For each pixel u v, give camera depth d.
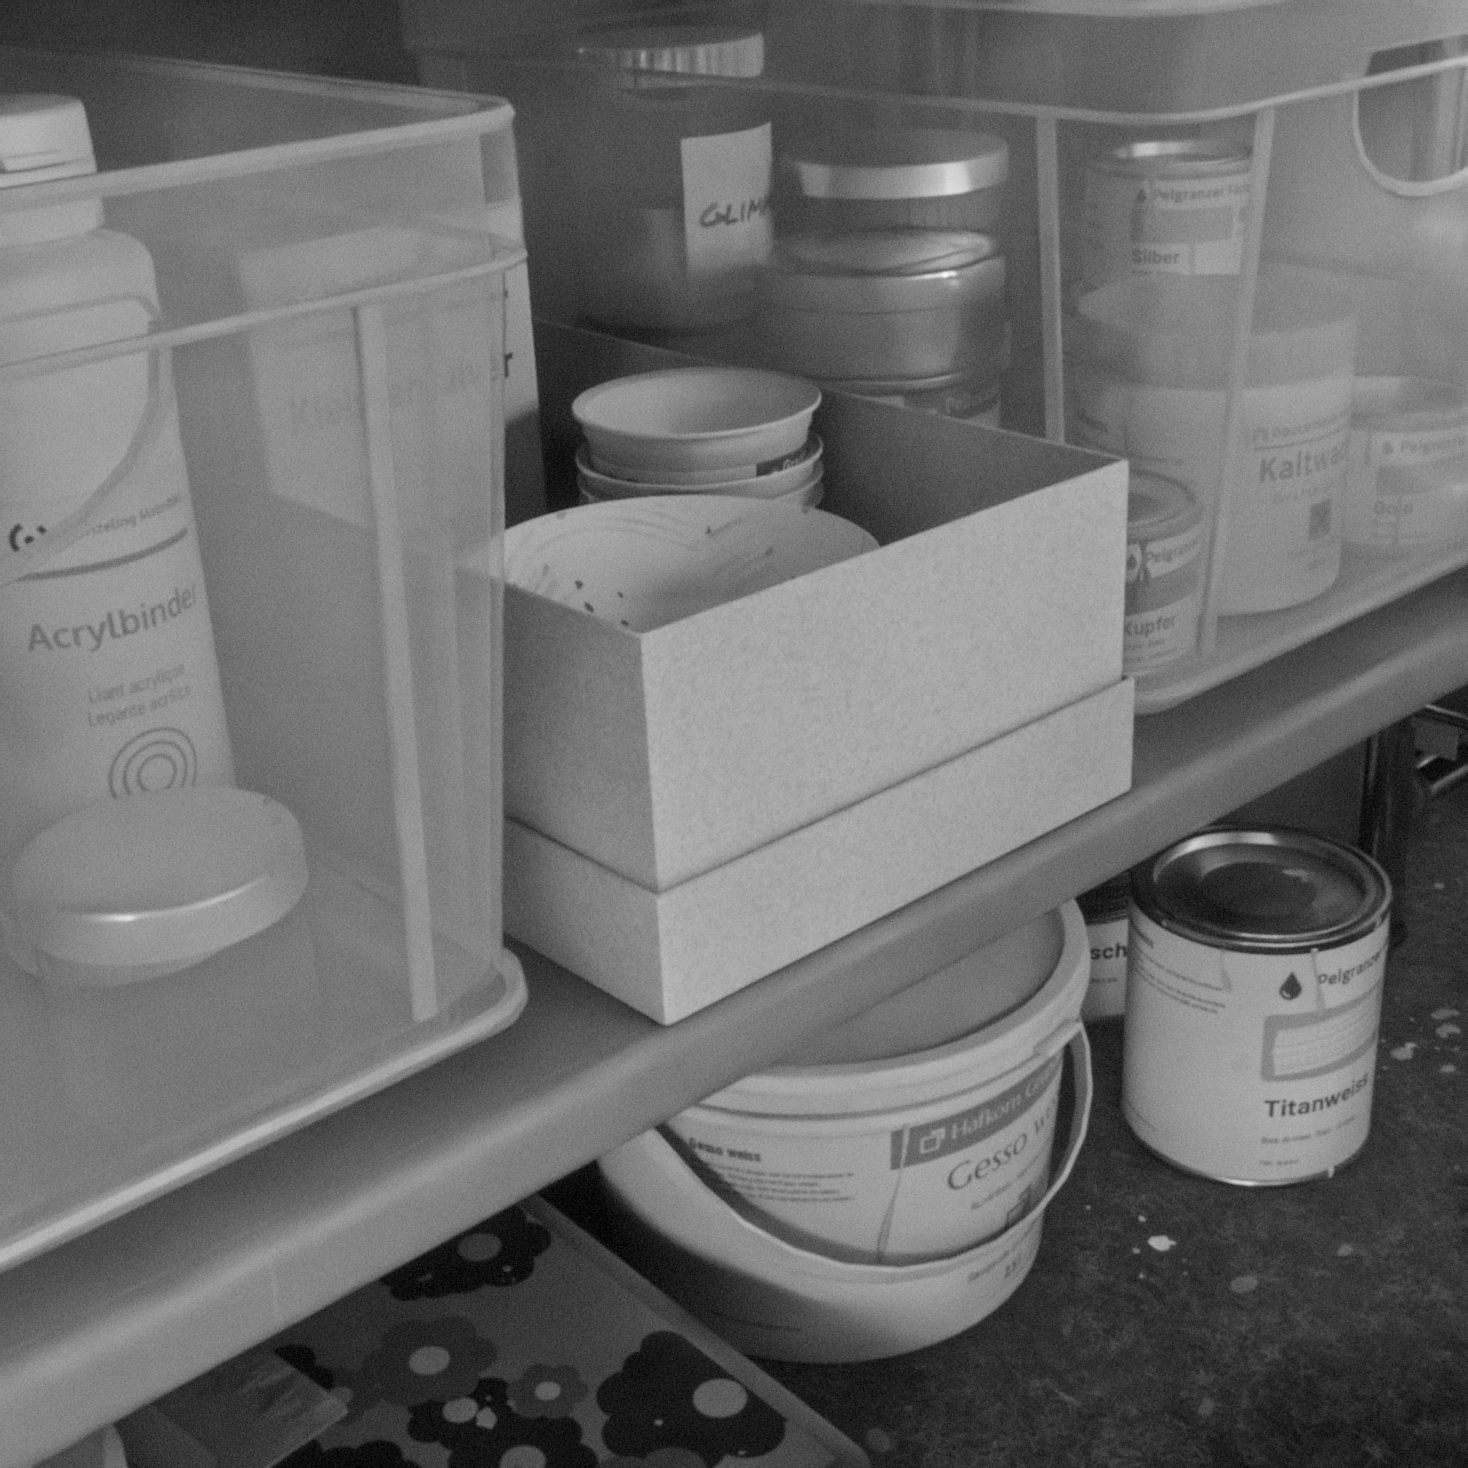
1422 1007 0.939
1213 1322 0.755
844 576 0.499
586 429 0.618
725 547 0.595
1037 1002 0.712
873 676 0.516
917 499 0.627
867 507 0.645
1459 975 0.962
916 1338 0.744
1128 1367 0.736
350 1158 0.456
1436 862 1.062
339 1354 0.659
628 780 0.481
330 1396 0.640
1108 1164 0.844
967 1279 0.743
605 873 0.496
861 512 0.647
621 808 0.487
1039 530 0.544
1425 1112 0.866
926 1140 0.701
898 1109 0.688
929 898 0.552
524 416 0.648
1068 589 0.560
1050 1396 0.724
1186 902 0.819
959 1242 0.732
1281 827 0.863
